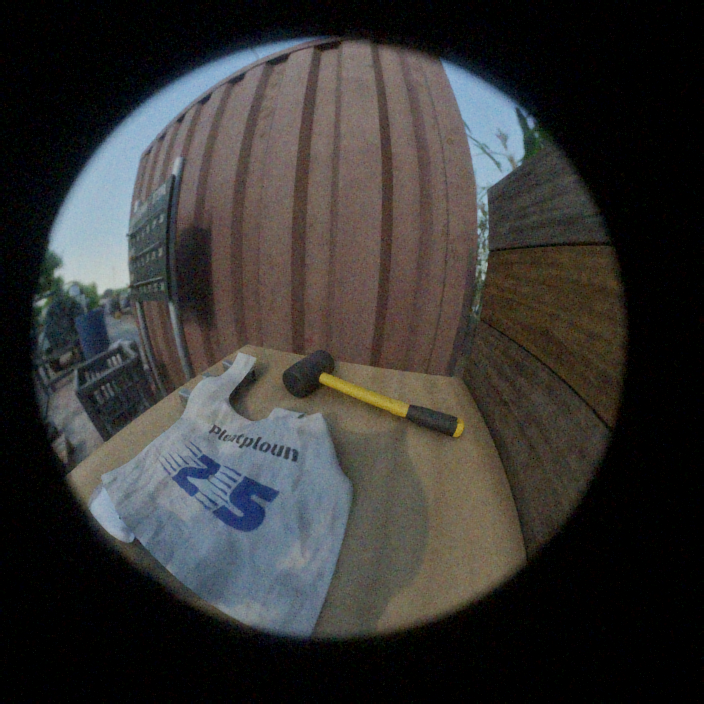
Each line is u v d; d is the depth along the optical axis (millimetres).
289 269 581
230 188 523
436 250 436
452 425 221
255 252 631
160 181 596
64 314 815
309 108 339
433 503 134
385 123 321
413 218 450
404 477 175
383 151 366
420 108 241
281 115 356
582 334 65
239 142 432
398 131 333
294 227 533
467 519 101
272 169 464
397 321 576
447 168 319
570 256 70
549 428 91
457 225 382
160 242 430
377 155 372
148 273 522
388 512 135
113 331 2914
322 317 645
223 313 729
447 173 327
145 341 763
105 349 1432
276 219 531
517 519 68
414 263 499
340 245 512
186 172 566
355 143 369
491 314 273
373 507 143
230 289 676
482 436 211
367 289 535
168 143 465
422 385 362
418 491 154
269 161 452
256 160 488
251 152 475
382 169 390
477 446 196
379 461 202
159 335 1020
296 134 389
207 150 476
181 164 350
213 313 797
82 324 996
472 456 182
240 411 275
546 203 80
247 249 635
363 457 210
